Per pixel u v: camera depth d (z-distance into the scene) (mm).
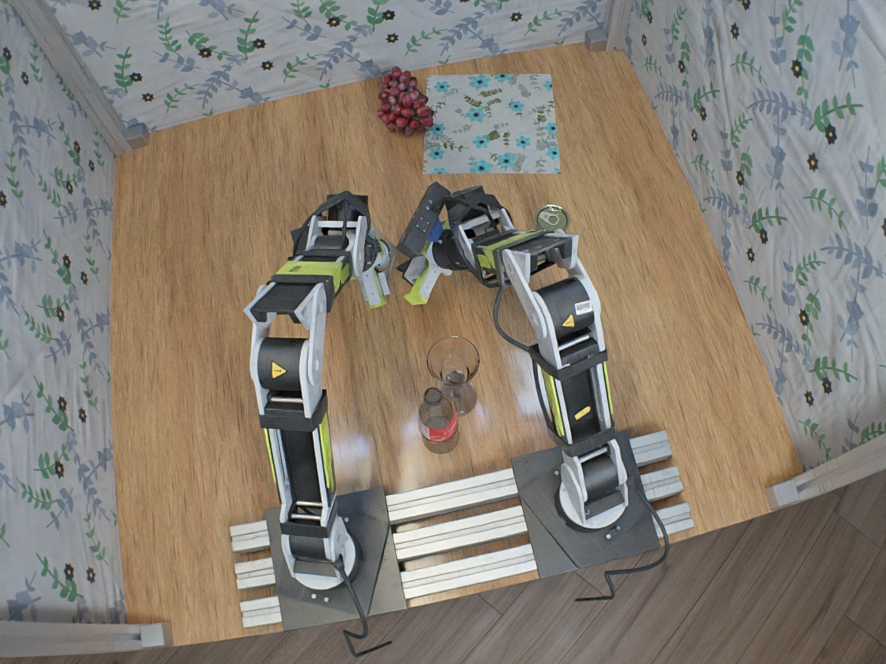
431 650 1613
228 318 1167
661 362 1101
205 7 1102
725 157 1065
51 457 877
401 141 1302
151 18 1089
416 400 1094
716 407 1066
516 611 1643
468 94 1342
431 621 1642
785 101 845
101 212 1217
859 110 693
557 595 1653
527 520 967
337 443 1072
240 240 1230
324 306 734
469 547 1000
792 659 1543
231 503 1039
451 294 1166
